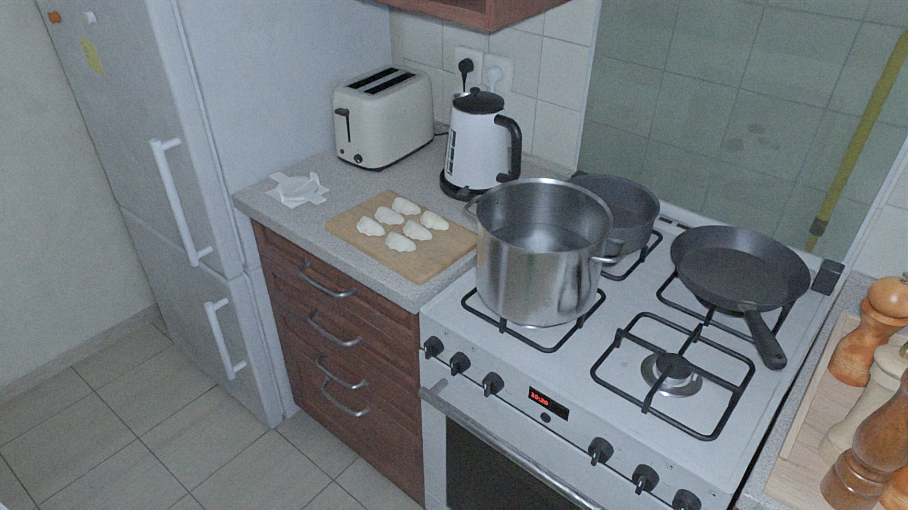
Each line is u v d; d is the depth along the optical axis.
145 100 1.354
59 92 1.845
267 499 1.791
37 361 2.124
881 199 1.046
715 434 0.905
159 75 1.249
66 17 1.419
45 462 1.892
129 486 1.825
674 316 1.135
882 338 0.904
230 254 1.522
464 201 1.411
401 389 1.415
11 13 1.681
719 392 0.990
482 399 1.134
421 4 1.066
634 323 1.099
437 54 1.620
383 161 1.511
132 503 1.782
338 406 1.596
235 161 1.425
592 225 1.108
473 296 1.178
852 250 1.115
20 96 1.772
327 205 1.400
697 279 1.150
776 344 0.919
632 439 0.919
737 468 0.874
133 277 2.279
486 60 1.502
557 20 1.346
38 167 1.882
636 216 1.329
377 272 1.202
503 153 1.386
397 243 1.230
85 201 2.032
